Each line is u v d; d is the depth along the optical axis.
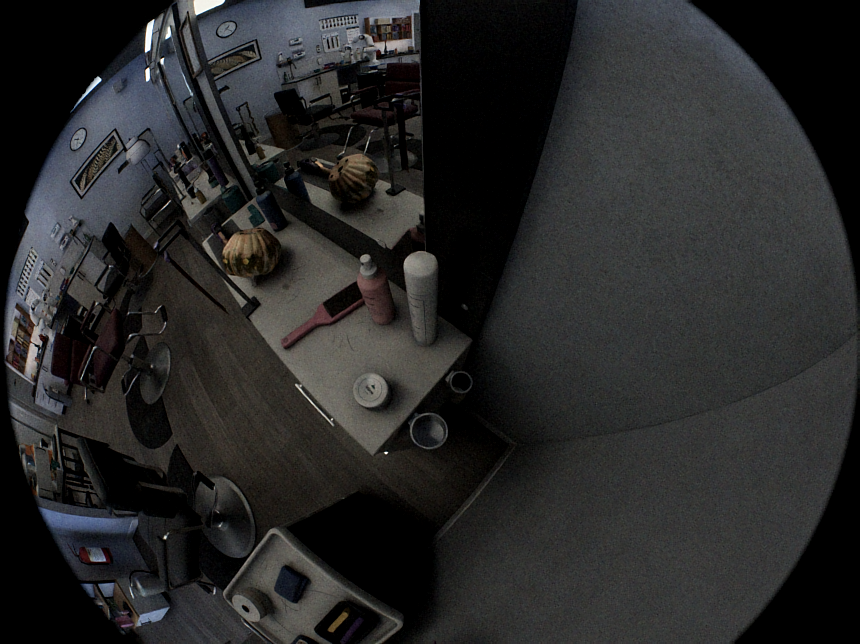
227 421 1.294
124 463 0.469
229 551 0.924
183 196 0.962
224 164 0.899
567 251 0.278
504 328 0.514
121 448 1.072
